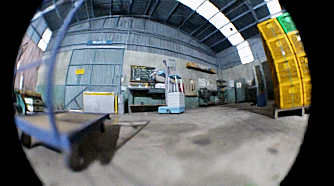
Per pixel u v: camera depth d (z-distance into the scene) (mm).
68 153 138
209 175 239
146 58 3880
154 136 832
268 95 2653
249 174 136
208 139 630
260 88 3286
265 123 514
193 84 4725
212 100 5335
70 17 130
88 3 1843
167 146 601
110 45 3386
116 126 1159
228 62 5601
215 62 6346
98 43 3080
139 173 296
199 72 5108
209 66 5888
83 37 2797
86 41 2890
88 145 461
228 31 3981
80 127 277
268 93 2742
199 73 5095
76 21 2409
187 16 3974
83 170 204
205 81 5236
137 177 267
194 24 4448
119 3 2775
